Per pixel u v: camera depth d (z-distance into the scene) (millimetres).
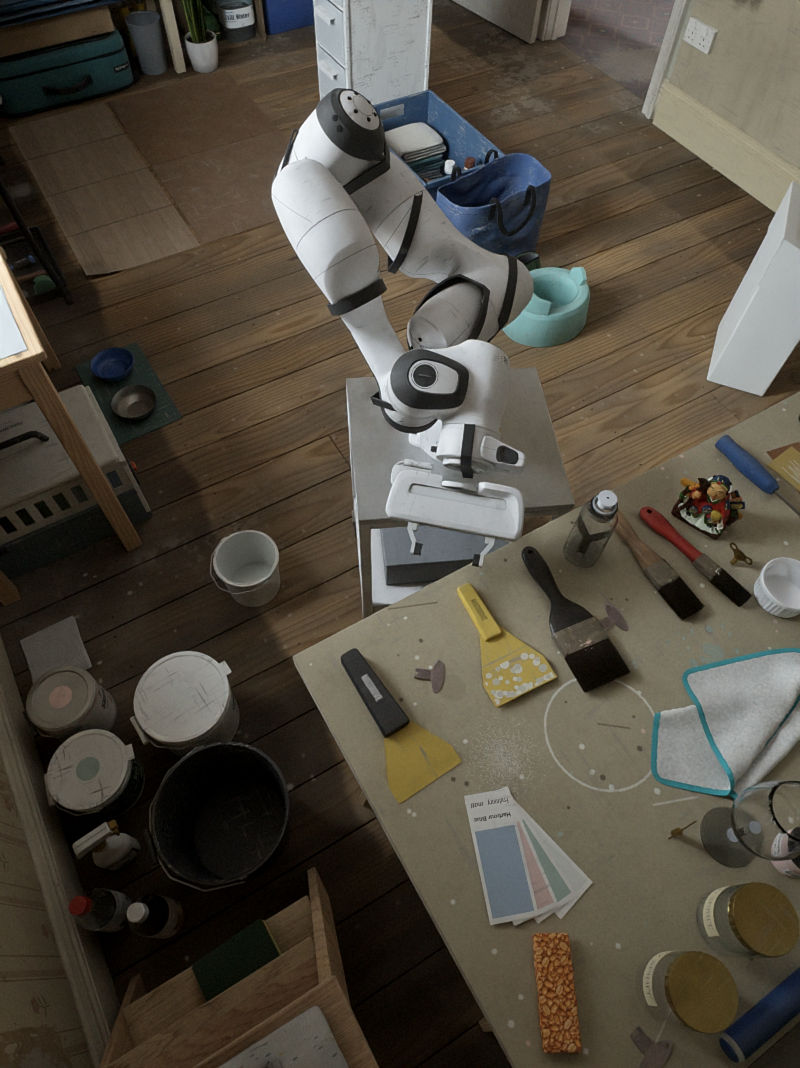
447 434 1007
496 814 912
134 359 2408
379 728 964
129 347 2437
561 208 2918
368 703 969
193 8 3208
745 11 2706
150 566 1993
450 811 917
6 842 1351
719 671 1024
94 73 3199
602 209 2921
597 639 1031
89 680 1651
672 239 2827
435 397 978
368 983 1483
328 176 992
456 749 959
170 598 1943
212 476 2162
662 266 2737
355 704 989
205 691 1611
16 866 1343
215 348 2447
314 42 3622
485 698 997
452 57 3571
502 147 3146
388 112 2897
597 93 3417
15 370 1358
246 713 1780
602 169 3075
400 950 1516
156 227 2787
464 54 3590
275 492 2136
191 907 1549
